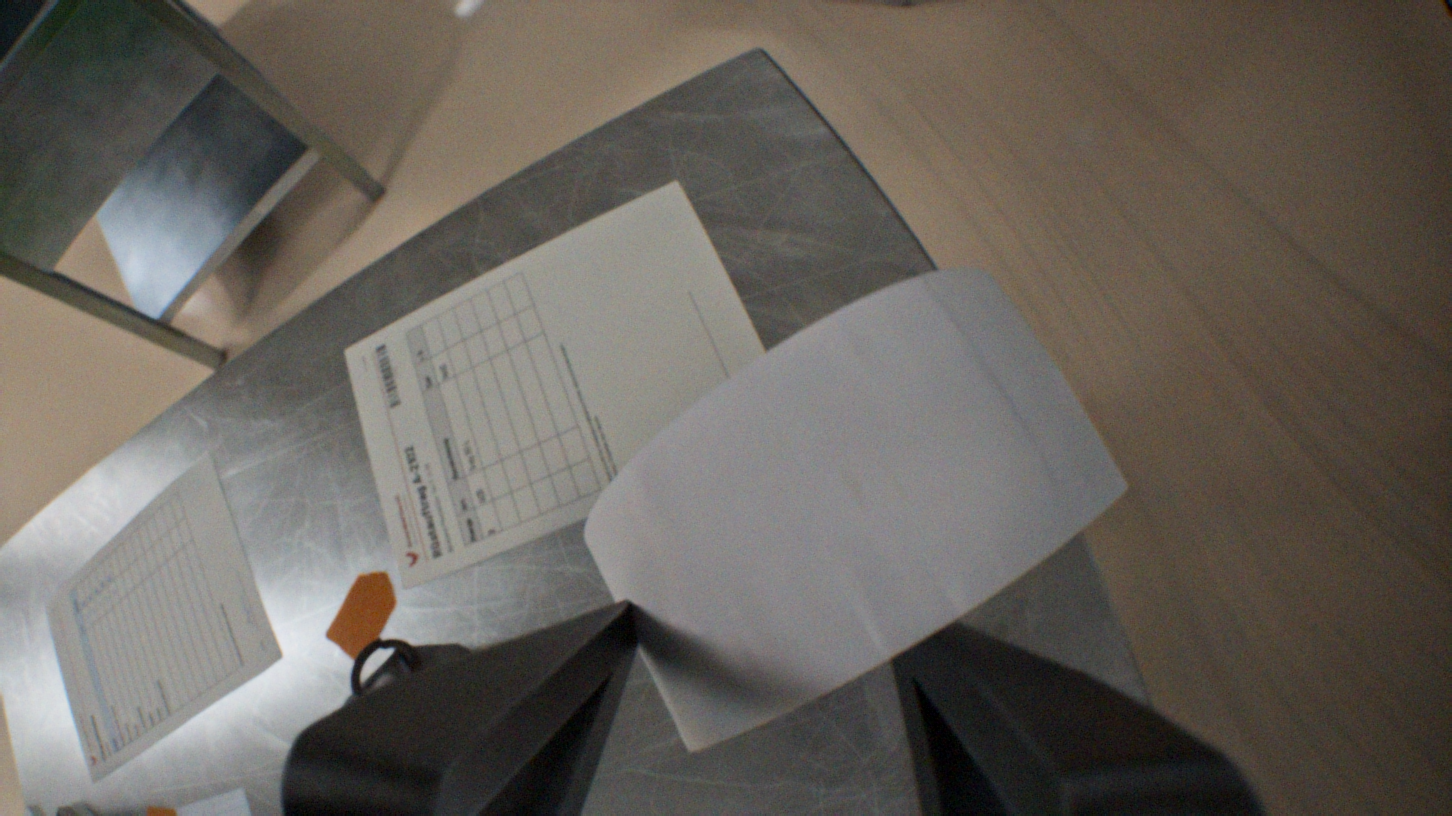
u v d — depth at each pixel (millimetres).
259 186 1458
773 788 299
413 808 74
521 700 93
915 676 109
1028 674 80
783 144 349
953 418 98
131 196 1674
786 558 106
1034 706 71
